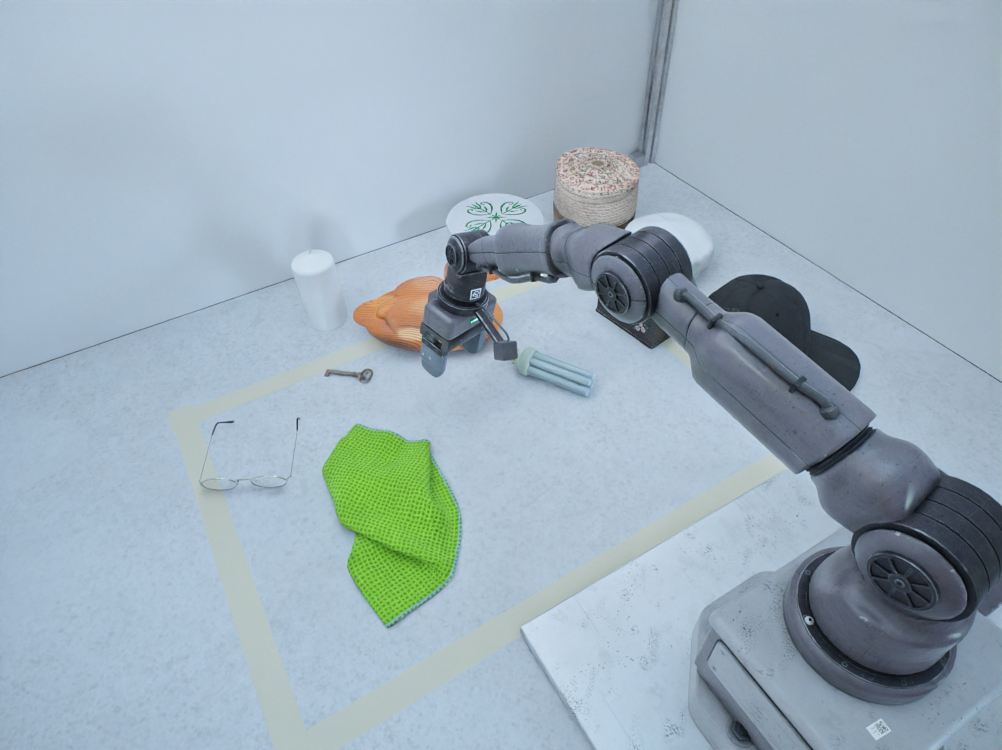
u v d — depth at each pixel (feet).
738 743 2.051
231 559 2.785
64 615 2.635
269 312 3.925
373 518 2.807
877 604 1.610
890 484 1.469
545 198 4.727
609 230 1.938
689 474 3.018
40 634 2.583
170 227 3.572
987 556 1.412
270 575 2.729
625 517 2.871
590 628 2.475
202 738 2.303
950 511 1.456
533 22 3.914
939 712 1.712
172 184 3.440
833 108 3.588
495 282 4.061
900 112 3.284
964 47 2.932
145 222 3.489
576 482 3.006
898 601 1.520
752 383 1.628
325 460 3.138
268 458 3.157
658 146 4.930
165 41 3.035
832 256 3.957
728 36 4.007
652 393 3.375
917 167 3.314
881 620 1.596
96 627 2.596
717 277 4.028
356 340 3.727
